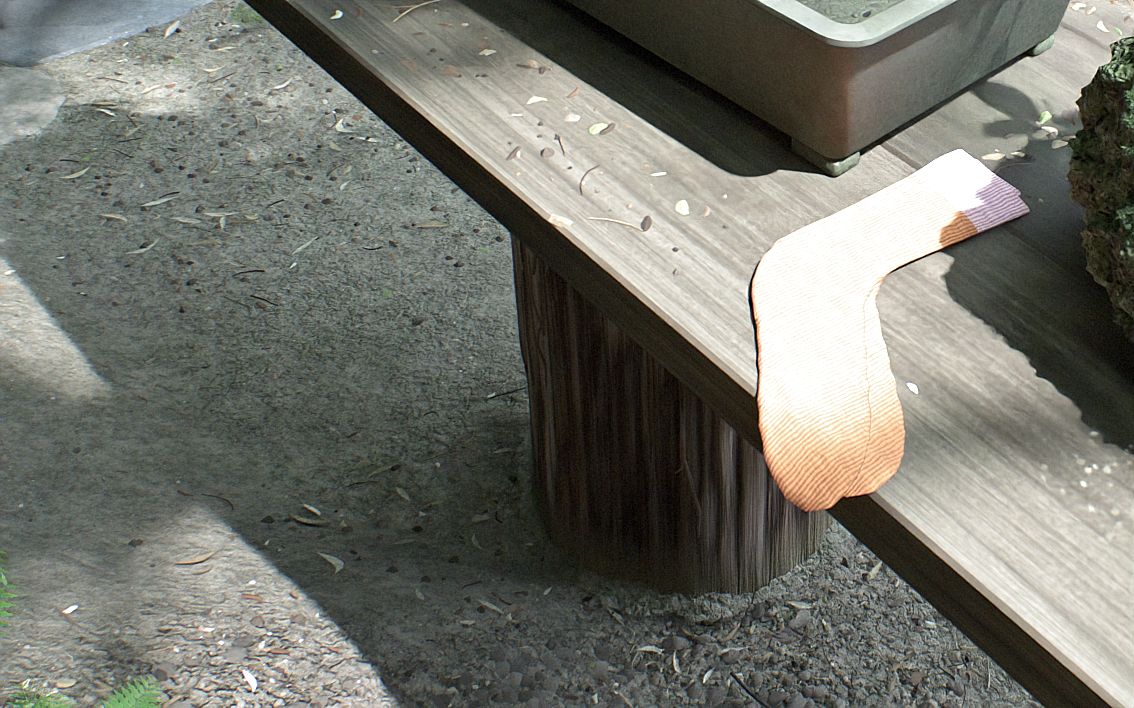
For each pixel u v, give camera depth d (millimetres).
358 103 1986
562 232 778
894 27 760
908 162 867
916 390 704
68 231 1715
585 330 1199
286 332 1615
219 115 1931
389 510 1431
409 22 932
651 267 759
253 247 1724
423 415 1537
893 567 658
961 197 828
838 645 1361
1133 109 657
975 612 622
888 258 776
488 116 856
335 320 1640
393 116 887
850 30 752
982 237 811
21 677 1010
